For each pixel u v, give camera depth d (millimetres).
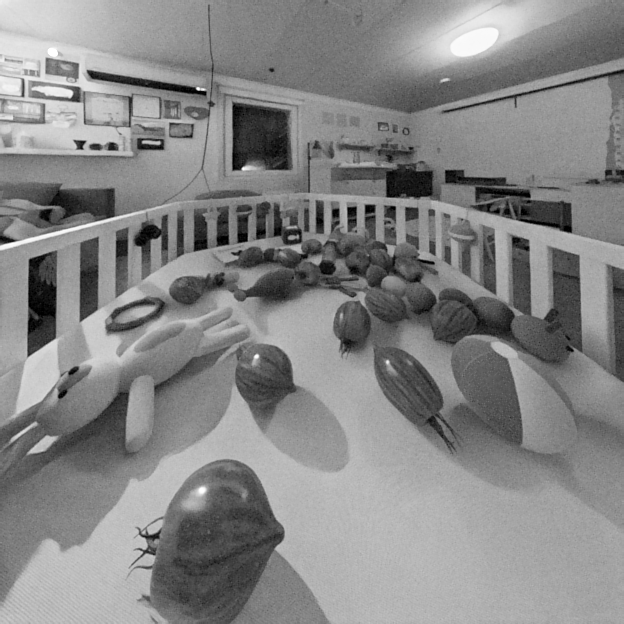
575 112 2285
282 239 813
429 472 198
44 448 216
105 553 156
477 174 3067
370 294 415
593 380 284
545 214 2185
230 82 2397
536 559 153
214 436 224
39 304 718
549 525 168
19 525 169
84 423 219
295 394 266
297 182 2796
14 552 157
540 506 177
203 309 429
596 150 2166
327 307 433
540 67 2213
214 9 1387
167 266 628
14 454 193
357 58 2013
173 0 1312
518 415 199
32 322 708
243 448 215
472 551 157
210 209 802
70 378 230
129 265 547
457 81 2558
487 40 1613
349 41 1744
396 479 193
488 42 1631
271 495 183
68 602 139
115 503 180
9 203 1136
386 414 244
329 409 249
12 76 1610
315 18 1475
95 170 1829
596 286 328
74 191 1452
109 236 485
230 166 2360
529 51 1908
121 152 1779
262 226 1754
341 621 133
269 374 248
